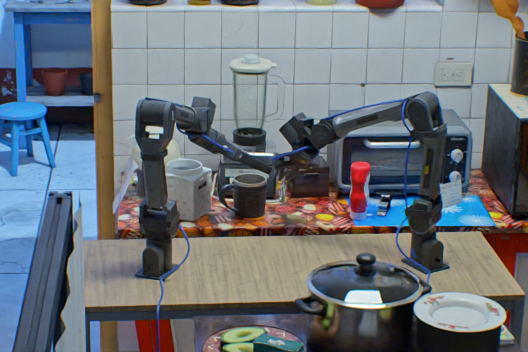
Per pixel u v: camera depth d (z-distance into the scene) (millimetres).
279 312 3017
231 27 3753
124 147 3848
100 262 3202
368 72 3834
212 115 3355
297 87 3831
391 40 3807
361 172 3445
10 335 4668
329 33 3783
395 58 3826
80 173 6372
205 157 3880
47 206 2100
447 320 2617
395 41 3809
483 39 3830
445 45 3826
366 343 2647
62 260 1952
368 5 3757
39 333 1661
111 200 4045
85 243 3318
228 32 3757
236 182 3482
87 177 6317
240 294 3037
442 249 3183
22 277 5160
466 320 2619
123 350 4074
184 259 3121
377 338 2645
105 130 3966
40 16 6494
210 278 3122
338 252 3293
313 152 3284
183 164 3537
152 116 2989
